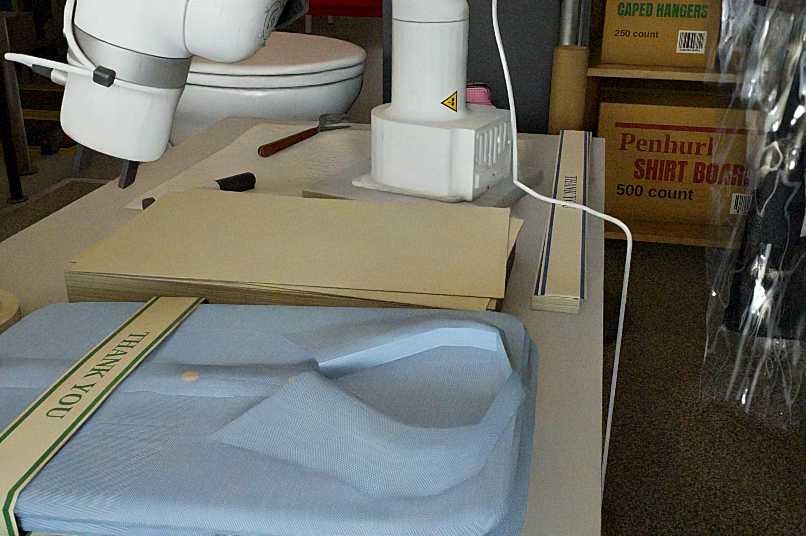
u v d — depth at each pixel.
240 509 0.373
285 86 1.672
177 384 0.476
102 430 0.439
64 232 0.850
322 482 0.386
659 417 1.506
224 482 0.391
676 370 1.659
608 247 2.254
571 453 0.512
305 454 0.403
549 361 0.616
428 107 0.897
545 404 0.563
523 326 0.522
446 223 0.761
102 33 0.539
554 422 0.543
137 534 0.383
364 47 5.383
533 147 1.161
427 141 0.881
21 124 2.776
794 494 1.310
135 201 0.937
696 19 1.997
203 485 0.389
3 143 2.491
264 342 0.522
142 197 0.950
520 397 0.439
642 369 1.661
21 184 2.725
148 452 0.417
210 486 0.388
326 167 1.064
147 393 0.470
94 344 0.532
